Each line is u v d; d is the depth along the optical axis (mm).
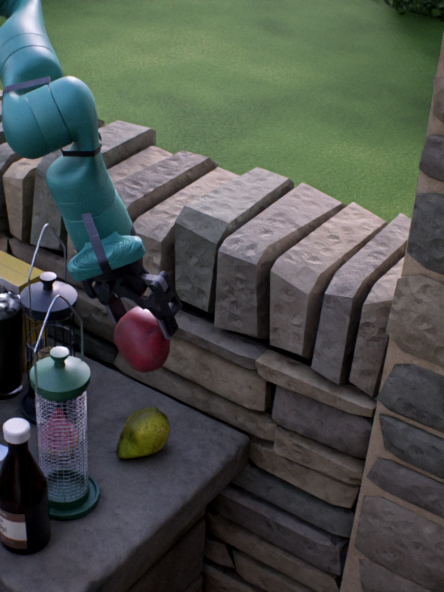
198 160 1709
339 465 1515
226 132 4416
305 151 4299
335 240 1504
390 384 1397
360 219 1560
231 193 1575
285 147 4320
